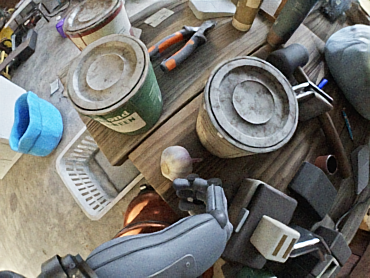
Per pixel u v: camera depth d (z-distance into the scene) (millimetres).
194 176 144
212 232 82
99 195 848
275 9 313
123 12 194
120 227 899
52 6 1253
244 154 175
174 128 272
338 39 237
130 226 461
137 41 160
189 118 275
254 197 193
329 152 273
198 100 280
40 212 874
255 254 173
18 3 782
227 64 156
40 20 1207
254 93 159
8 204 847
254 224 180
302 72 256
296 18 207
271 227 151
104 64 160
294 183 246
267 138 145
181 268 66
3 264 650
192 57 295
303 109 241
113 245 63
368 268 249
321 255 156
